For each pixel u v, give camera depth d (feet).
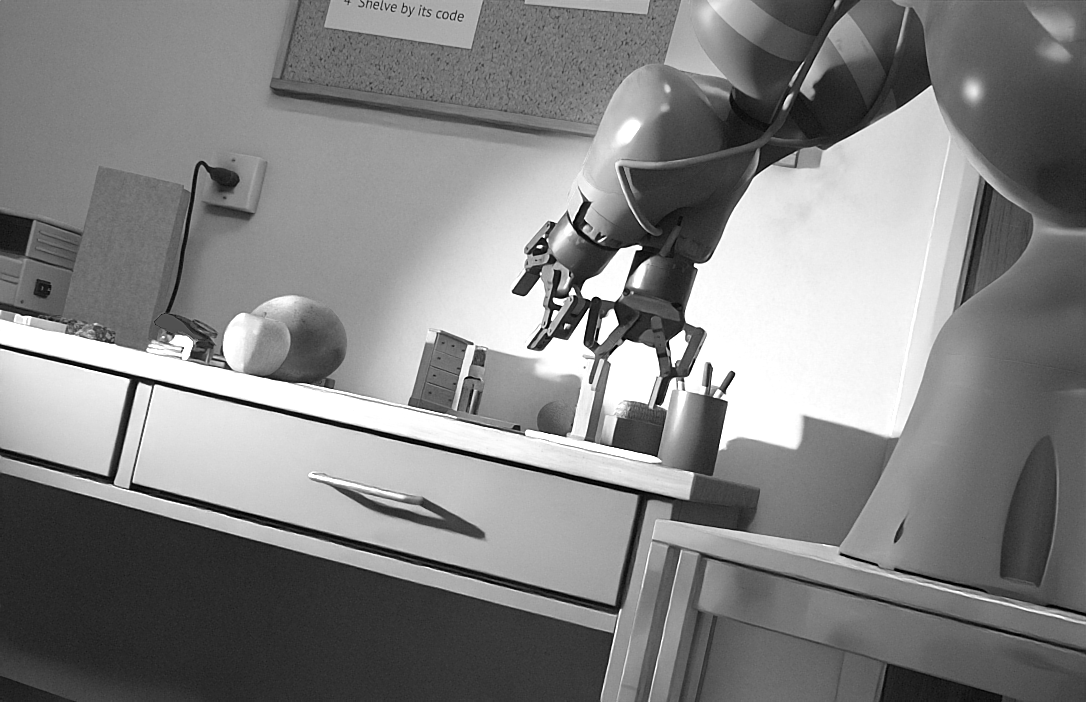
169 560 7.253
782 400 6.469
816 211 6.527
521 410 6.815
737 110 5.018
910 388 6.269
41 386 5.740
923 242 6.373
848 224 6.478
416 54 7.137
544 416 6.568
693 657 3.232
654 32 6.795
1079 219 3.393
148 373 5.546
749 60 4.644
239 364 5.718
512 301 6.894
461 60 7.063
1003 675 2.775
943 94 3.378
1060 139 3.169
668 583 3.235
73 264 7.041
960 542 3.112
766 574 3.091
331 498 5.320
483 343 6.910
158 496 5.597
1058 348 3.178
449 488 5.193
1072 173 3.224
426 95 7.095
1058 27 3.166
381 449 5.287
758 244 6.586
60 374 5.721
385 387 7.028
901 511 3.255
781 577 3.073
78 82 7.761
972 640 2.821
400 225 7.109
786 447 6.438
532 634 6.668
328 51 7.281
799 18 4.546
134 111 7.635
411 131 7.154
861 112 5.189
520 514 5.105
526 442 5.076
